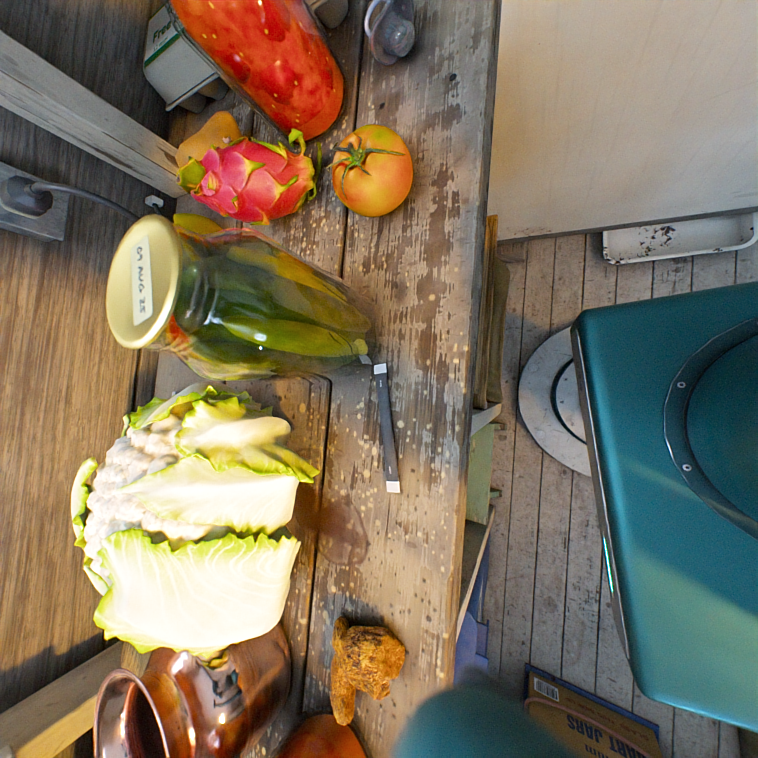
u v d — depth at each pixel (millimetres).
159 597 194
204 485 204
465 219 242
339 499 278
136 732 253
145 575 192
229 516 213
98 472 225
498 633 978
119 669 233
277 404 324
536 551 952
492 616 990
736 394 174
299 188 305
